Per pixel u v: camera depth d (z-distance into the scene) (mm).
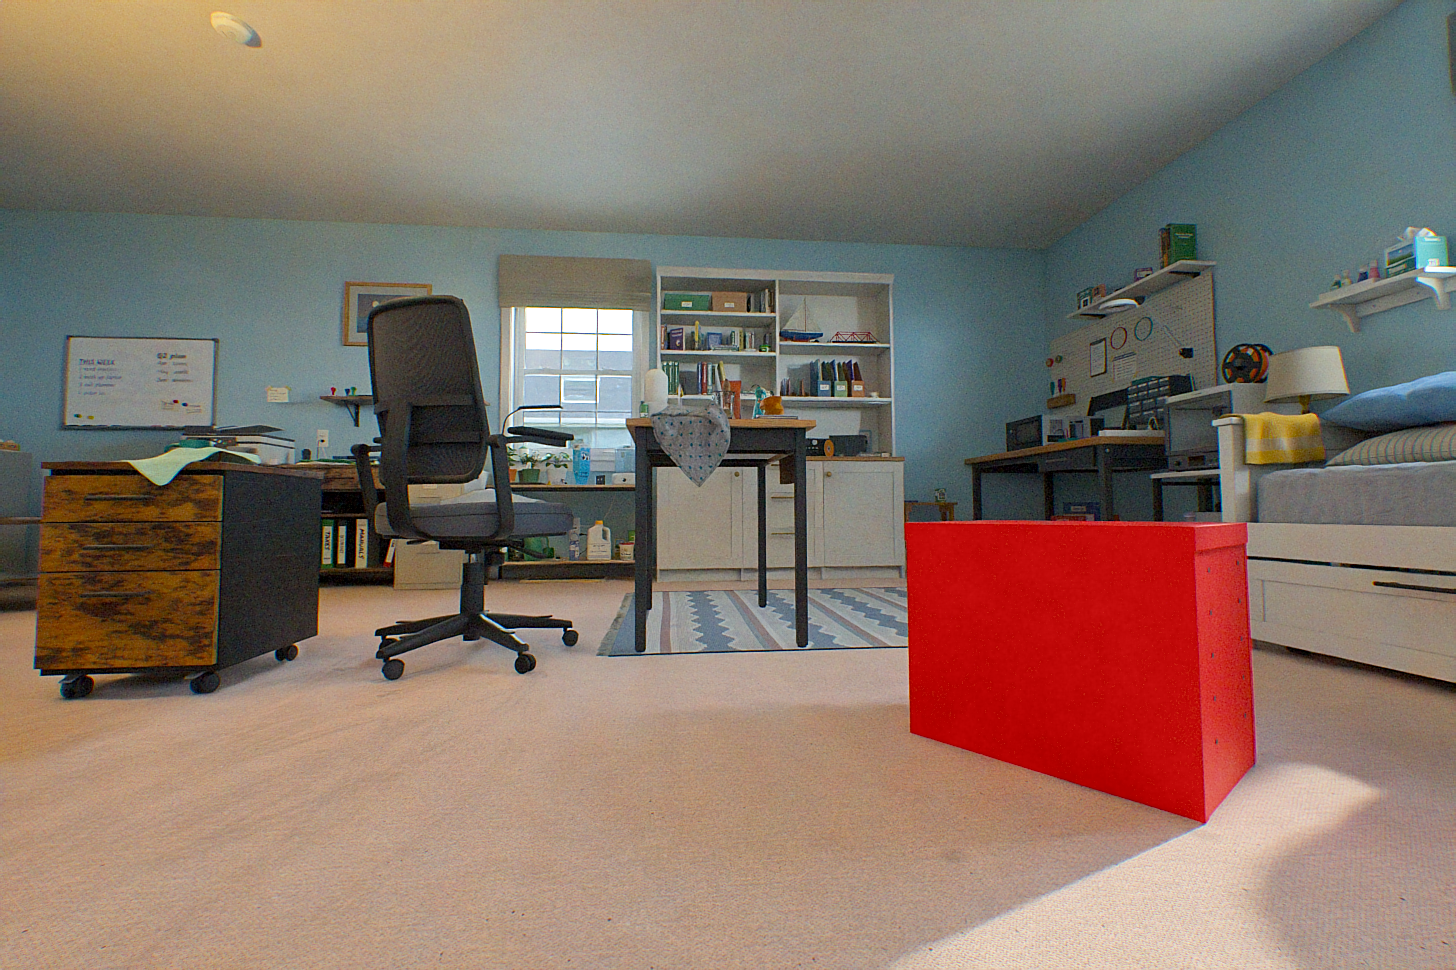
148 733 1300
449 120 3193
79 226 4126
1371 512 1679
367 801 989
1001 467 4598
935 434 4662
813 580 4036
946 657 1219
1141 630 970
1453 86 2285
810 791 1015
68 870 802
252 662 1911
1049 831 885
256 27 2574
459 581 3686
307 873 793
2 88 2934
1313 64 2821
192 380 4136
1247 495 2042
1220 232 3295
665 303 4234
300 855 834
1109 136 3363
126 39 2635
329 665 1868
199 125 3223
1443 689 1560
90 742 1251
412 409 1815
